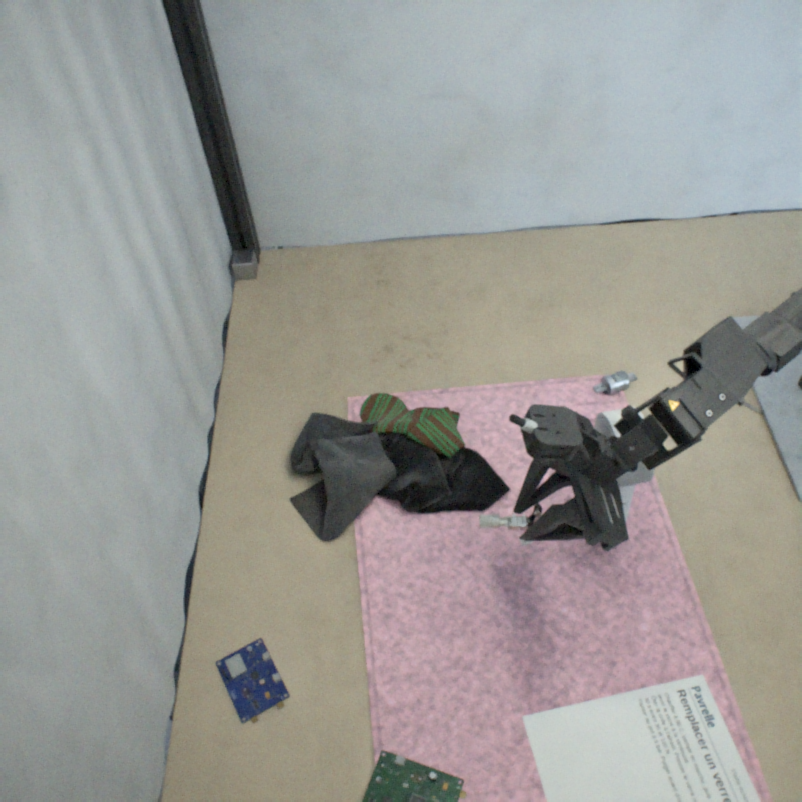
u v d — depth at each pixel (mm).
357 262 1459
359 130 1331
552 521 823
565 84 1291
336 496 1084
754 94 1316
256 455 1192
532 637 984
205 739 932
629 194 1452
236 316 1386
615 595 1013
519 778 882
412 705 940
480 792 875
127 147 953
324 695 957
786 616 987
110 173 895
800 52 1270
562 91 1300
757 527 1067
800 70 1292
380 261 1457
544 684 946
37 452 682
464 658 972
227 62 1243
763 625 981
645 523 1076
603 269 1409
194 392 1164
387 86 1280
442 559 1059
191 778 906
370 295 1401
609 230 1476
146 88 1047
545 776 881
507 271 1420
